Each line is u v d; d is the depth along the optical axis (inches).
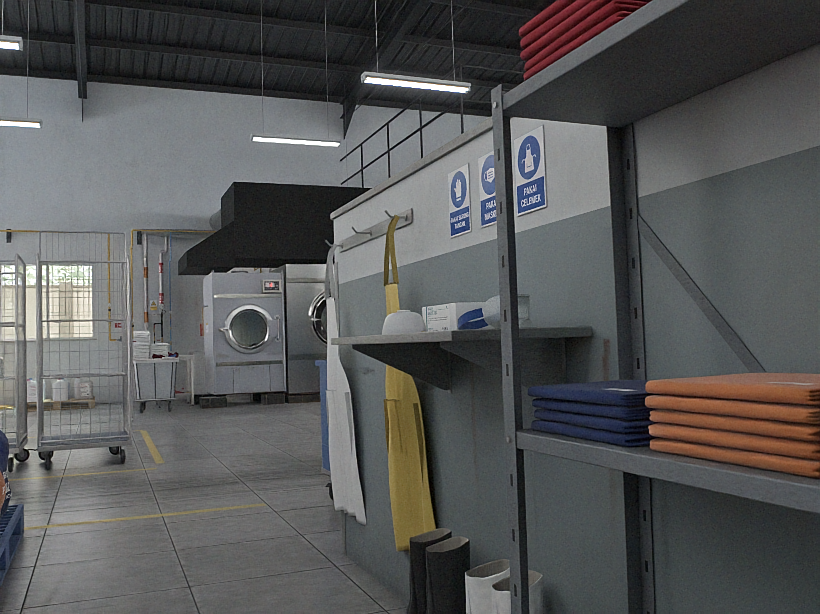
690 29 41.31
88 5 475.32
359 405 123.77
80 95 550.46
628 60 45.82
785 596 46.49
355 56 569.86
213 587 115.63
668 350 56.30
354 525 127.00
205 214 584.10
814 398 32.68
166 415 430.43
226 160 592.67
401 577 107.26
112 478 219.12
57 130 547.42
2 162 532.37
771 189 47.34
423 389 99.23
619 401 44.54
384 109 645.76
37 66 537.99
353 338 82.85
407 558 105.07
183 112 582.35
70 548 140.81
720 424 37.68
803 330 45.26
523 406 75.82
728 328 50.66
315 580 117.83
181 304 573.31
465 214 87.08
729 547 50.80
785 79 46.19
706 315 52.52
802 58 45.00
